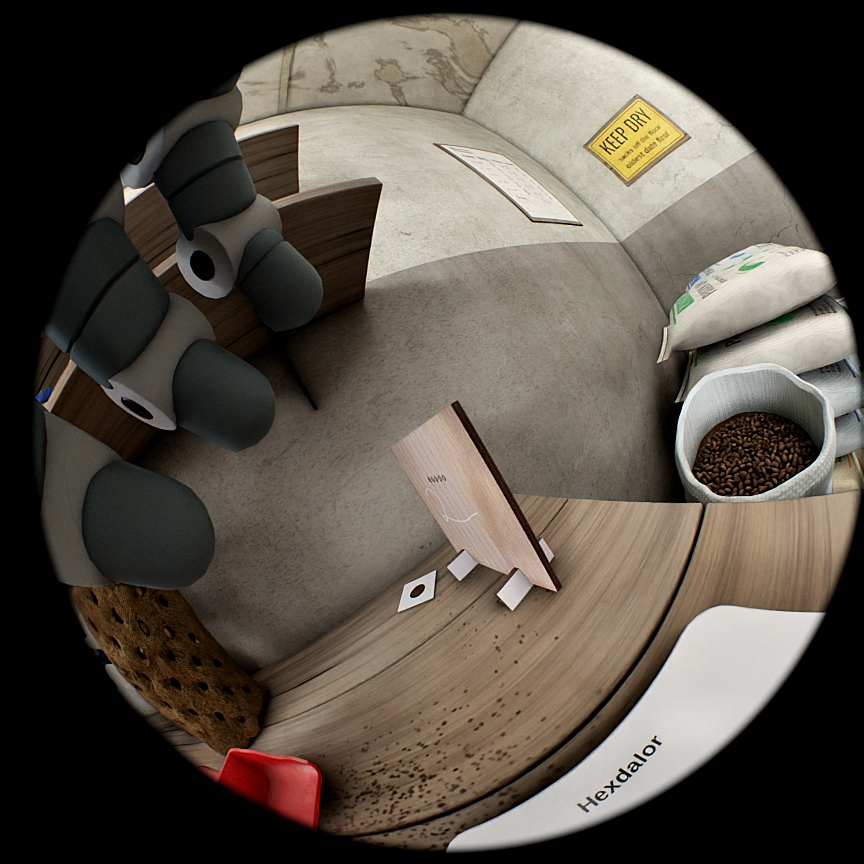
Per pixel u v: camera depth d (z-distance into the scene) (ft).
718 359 1.143
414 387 1.195
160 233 0.395
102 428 0.288
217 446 0.810
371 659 0.557
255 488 0.860
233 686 0.316
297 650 0.739
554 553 0.614
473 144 2.135
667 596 0.271
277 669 0.615
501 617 0.510
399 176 1.436
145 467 0.603
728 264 1.121
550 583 0.465
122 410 0.368
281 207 0.397
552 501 0.864
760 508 0.205
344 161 1.268
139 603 0.206
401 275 1.268
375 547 1.013
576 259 2.077
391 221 1.313
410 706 0.338
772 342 0.612
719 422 0.996
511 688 0.301
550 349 1.588
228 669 0.365
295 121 1.113
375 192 0.547
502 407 1.358
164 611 0.283
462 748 0.196
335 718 0.326
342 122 1.373
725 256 1.542
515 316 1.520
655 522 0.440
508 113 2.130
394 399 1.151
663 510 0.447
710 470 0.827
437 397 1.230
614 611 0.332
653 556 0.371
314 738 0.247
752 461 0.603
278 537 0.863
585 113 1.332
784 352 0.528
